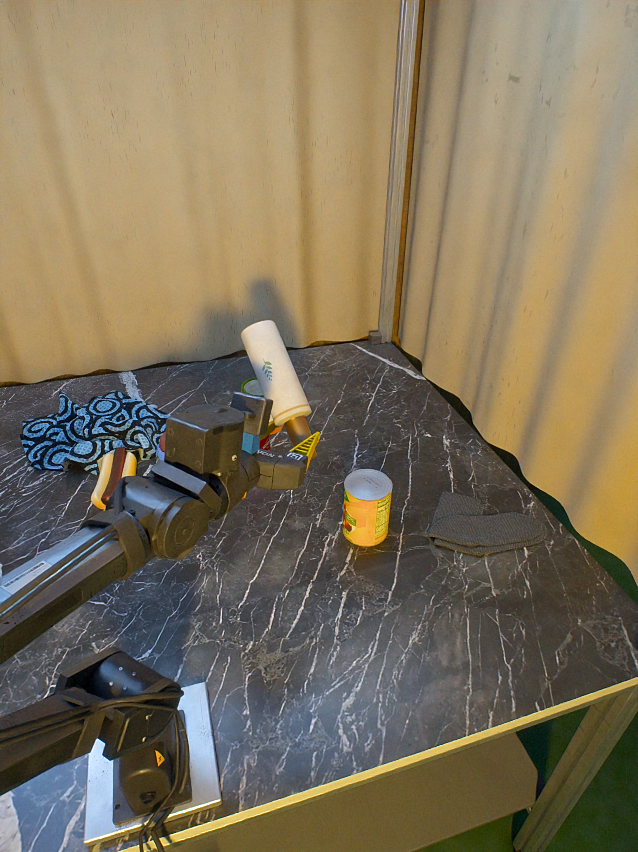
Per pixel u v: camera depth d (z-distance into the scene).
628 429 0.759
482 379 1.108
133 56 1.021
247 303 1.378
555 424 0.911
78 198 1.122
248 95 1.122
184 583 0.804
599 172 0.744
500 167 0.962
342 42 1.117
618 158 0.698
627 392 0.749
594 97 0.728
